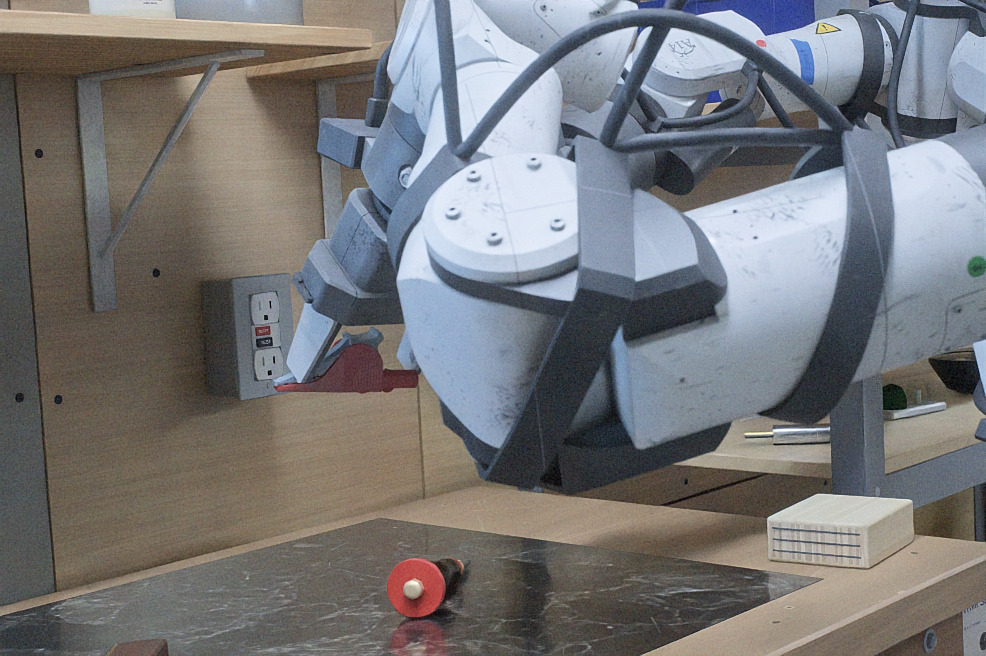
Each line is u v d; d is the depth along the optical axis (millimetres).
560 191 651
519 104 770
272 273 1571
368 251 929
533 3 855
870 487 1547
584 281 612
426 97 813
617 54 865
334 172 1621
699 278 622
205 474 1514
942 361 1980
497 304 636
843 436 1552
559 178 658
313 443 1614
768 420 1868
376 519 1614
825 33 1289
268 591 1338
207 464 1516
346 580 1362
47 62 1271
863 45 1290
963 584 1298
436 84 805
